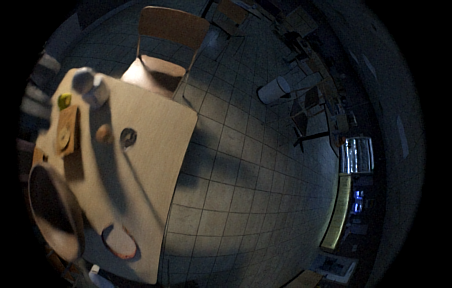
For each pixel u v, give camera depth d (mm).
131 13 754
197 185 1075
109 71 740
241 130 1383
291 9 2583
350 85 4027
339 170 3904
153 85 584
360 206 2169
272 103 1757
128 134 276
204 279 890
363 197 2336
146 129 303
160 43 1039
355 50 1535
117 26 678
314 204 2178
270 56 2141
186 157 1066
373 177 2341
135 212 254
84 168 191
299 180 1862
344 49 2901
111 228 202
